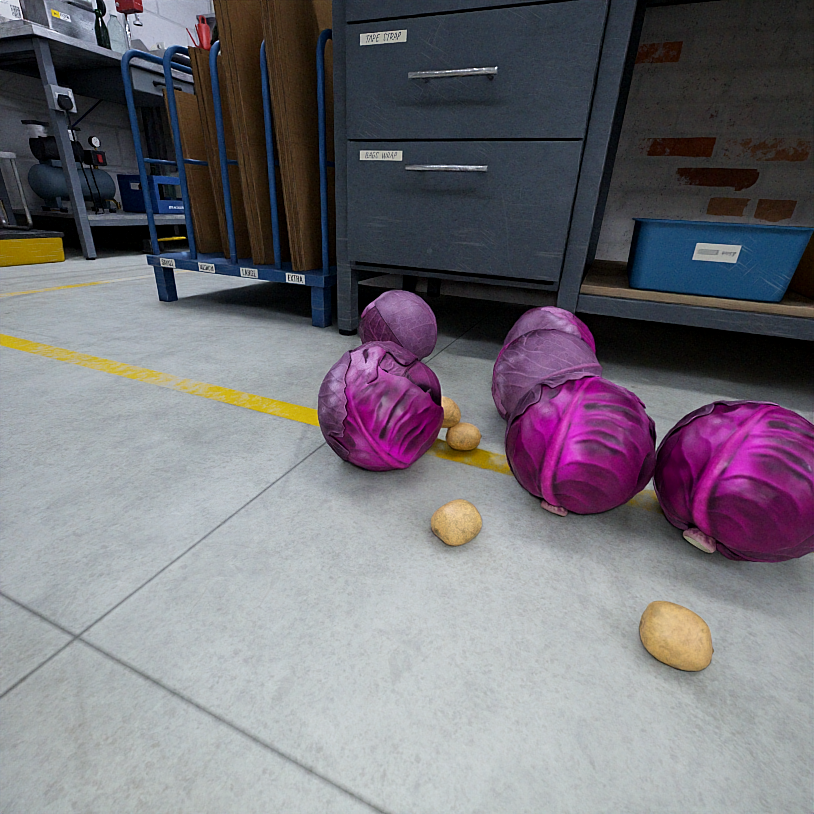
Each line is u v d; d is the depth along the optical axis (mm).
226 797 261
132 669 328
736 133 1268
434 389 543
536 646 360
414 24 840
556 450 444
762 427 402
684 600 410
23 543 438
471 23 804
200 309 1356
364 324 878
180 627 361
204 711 303
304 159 1163
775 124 1228
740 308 838
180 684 319
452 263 972
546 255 892
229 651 344
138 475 551
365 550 450
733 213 1333
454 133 879
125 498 509
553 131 813
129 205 2653
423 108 885
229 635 357
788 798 273
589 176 831
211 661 336
